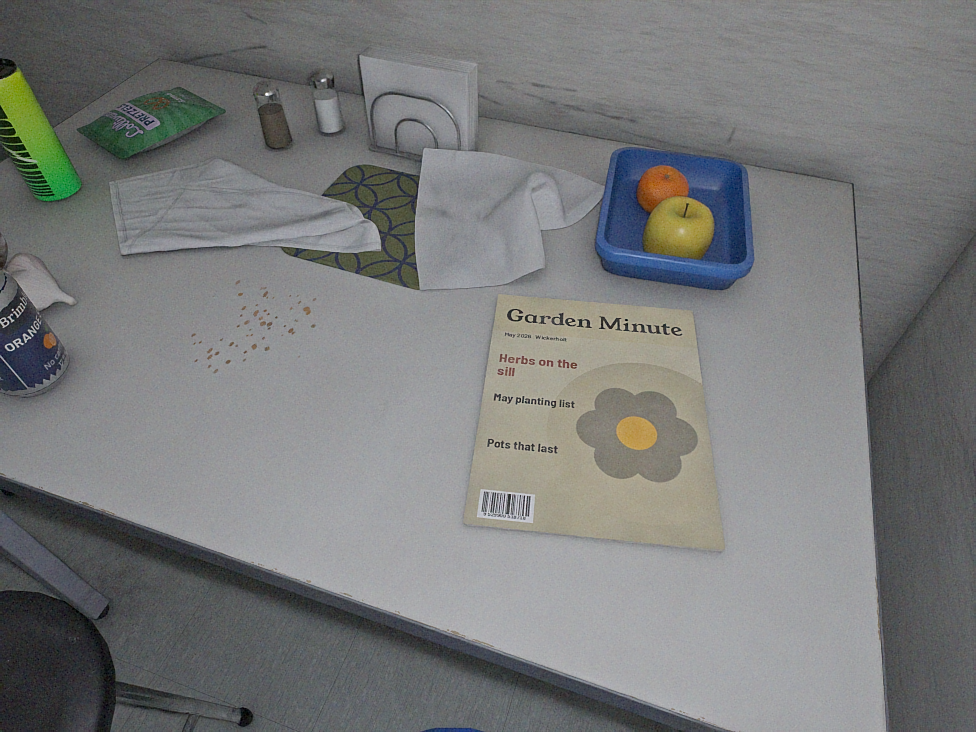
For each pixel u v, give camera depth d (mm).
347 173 857
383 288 713
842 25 753
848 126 831
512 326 671
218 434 584
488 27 885
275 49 1017
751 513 539
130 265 733
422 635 493
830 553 516
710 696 446
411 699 1115
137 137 858
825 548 519
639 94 886
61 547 1288
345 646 1171
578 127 950
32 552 1002
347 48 976
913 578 808
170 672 1139
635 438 581
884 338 1047
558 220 788
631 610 485
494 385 619
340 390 619
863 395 623
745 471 565
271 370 634
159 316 680
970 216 864
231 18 1002
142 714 1095
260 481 553
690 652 465
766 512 540
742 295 714
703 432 585
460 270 732
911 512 855
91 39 1118
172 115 885
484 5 866
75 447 573
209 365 636
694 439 580
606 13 825
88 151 887
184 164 869
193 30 1039
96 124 883
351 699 1114
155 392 614
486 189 835
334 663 1152
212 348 652
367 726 1087
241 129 930
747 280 730
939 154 821
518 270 718
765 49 797
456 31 904
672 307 700
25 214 792
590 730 1088
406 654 1164
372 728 1086
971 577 691
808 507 543
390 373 633
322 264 738
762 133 872
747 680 454
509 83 934
